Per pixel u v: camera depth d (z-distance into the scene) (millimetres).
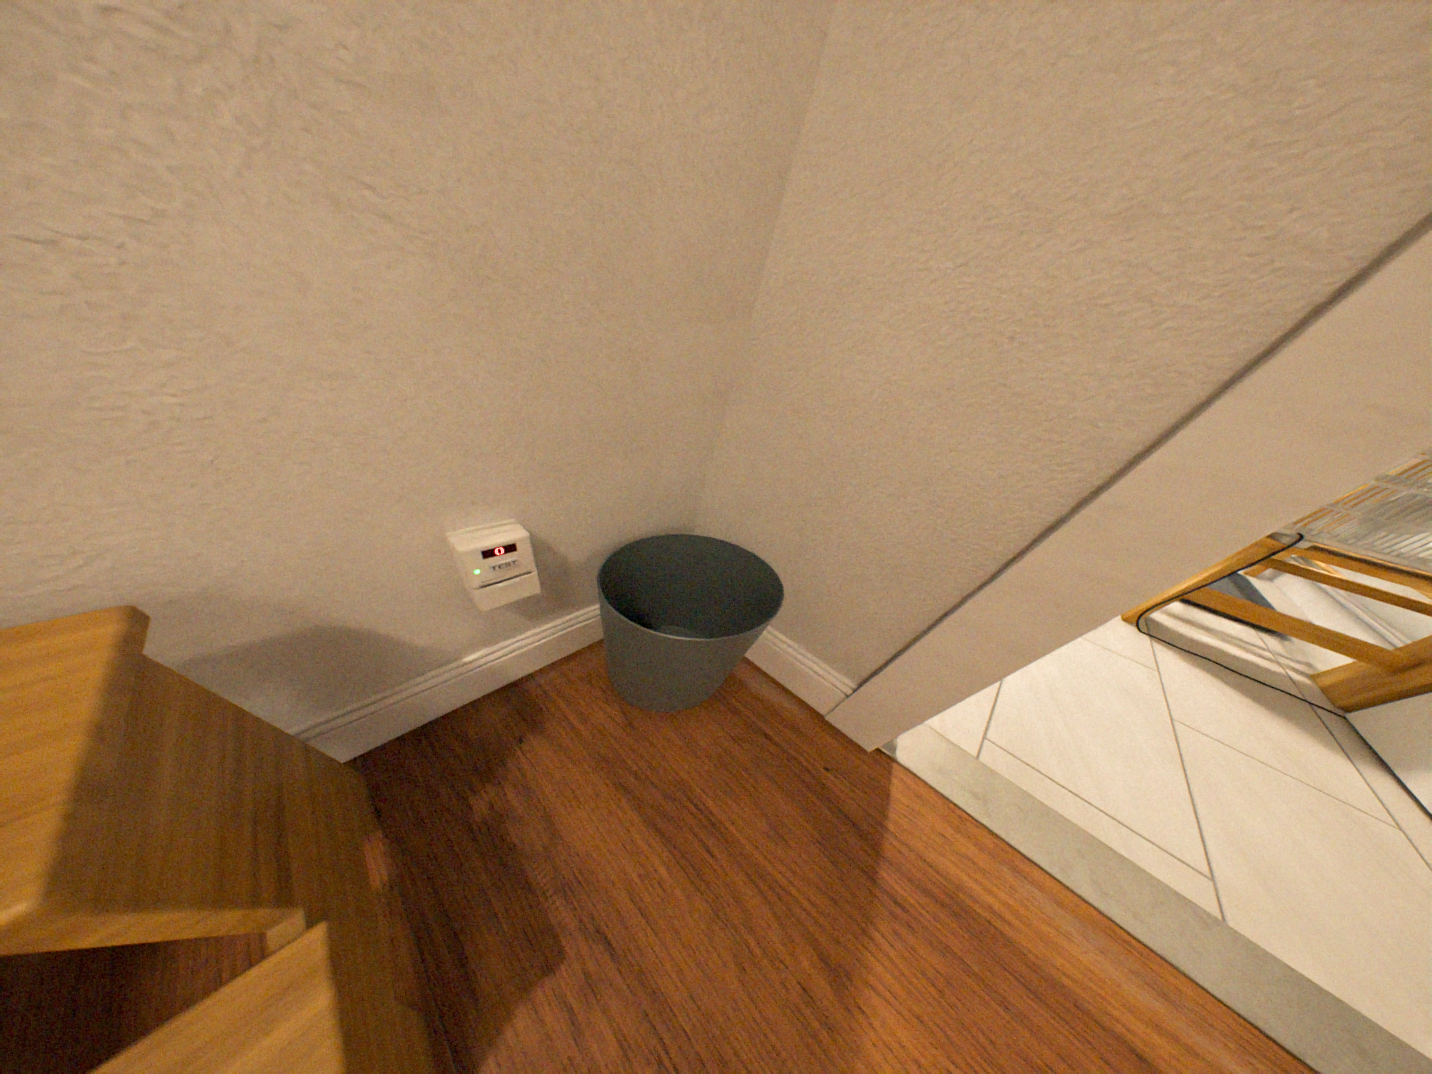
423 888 380
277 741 319
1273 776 678
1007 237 278
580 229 276
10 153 142
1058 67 234
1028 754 637
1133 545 287
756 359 463
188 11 146
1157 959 423
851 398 404
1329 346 202
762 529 576
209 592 273
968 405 336
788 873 439
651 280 336
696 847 447
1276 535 872
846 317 374
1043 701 753
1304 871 537
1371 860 567
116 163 156
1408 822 637
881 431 396
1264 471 232
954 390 338
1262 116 198
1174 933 445
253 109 167
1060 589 330
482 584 392
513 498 392
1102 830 542
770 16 268
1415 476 771
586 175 258
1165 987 404
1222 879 510
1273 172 202
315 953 223
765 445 507
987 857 487
